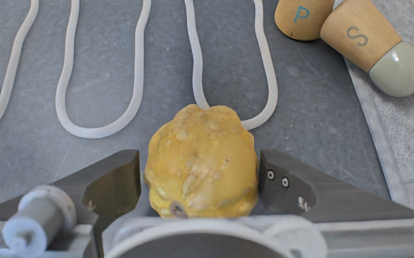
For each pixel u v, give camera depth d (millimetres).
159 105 233
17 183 199
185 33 267
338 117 241
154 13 275
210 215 150
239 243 63
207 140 153
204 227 67
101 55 250
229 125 165
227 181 146
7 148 209
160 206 161
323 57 267
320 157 224
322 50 271
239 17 280
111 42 257
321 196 116
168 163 154
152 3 281
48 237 80
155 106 233
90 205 125
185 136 157
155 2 282
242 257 58
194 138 156
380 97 248
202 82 245
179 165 152
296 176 137
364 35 226
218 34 269
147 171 161
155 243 63
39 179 202
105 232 191
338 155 226
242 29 274
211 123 159
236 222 76
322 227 96
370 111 241
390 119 239
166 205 158
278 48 267
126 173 150
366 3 228
